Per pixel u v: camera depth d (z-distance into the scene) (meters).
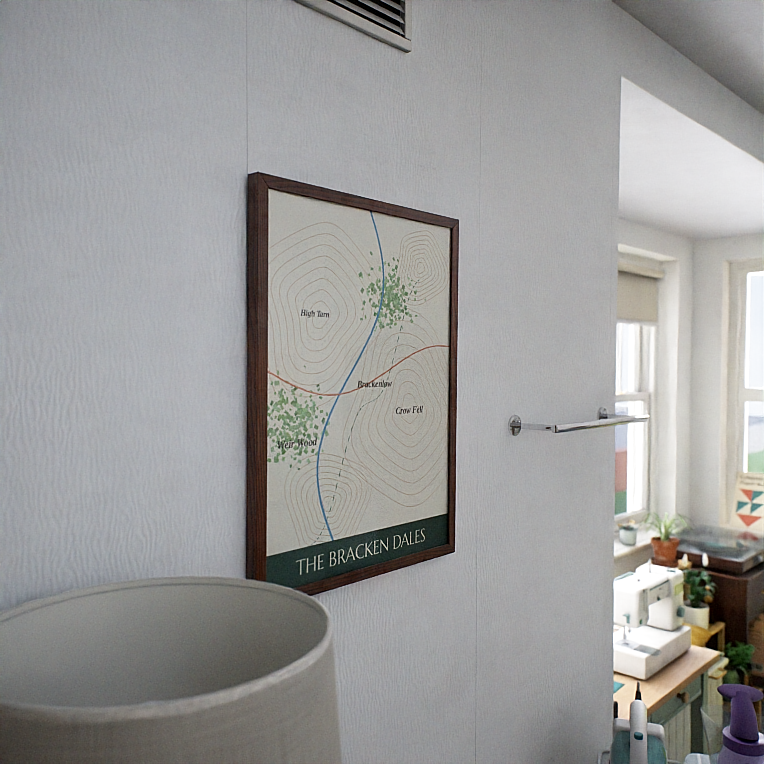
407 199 1.251
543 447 1.585
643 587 2.488
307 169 1.090
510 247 1.479
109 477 0.877
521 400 1.519
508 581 1.497
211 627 0.851
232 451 1.003
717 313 4.179
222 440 0.991
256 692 0.573
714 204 3.271
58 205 0.829
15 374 0.799
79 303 0.847
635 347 4.180
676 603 2.650
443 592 1.344
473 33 1.375
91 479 0.862
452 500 1.323
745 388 4.212
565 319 1.641
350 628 1.173
